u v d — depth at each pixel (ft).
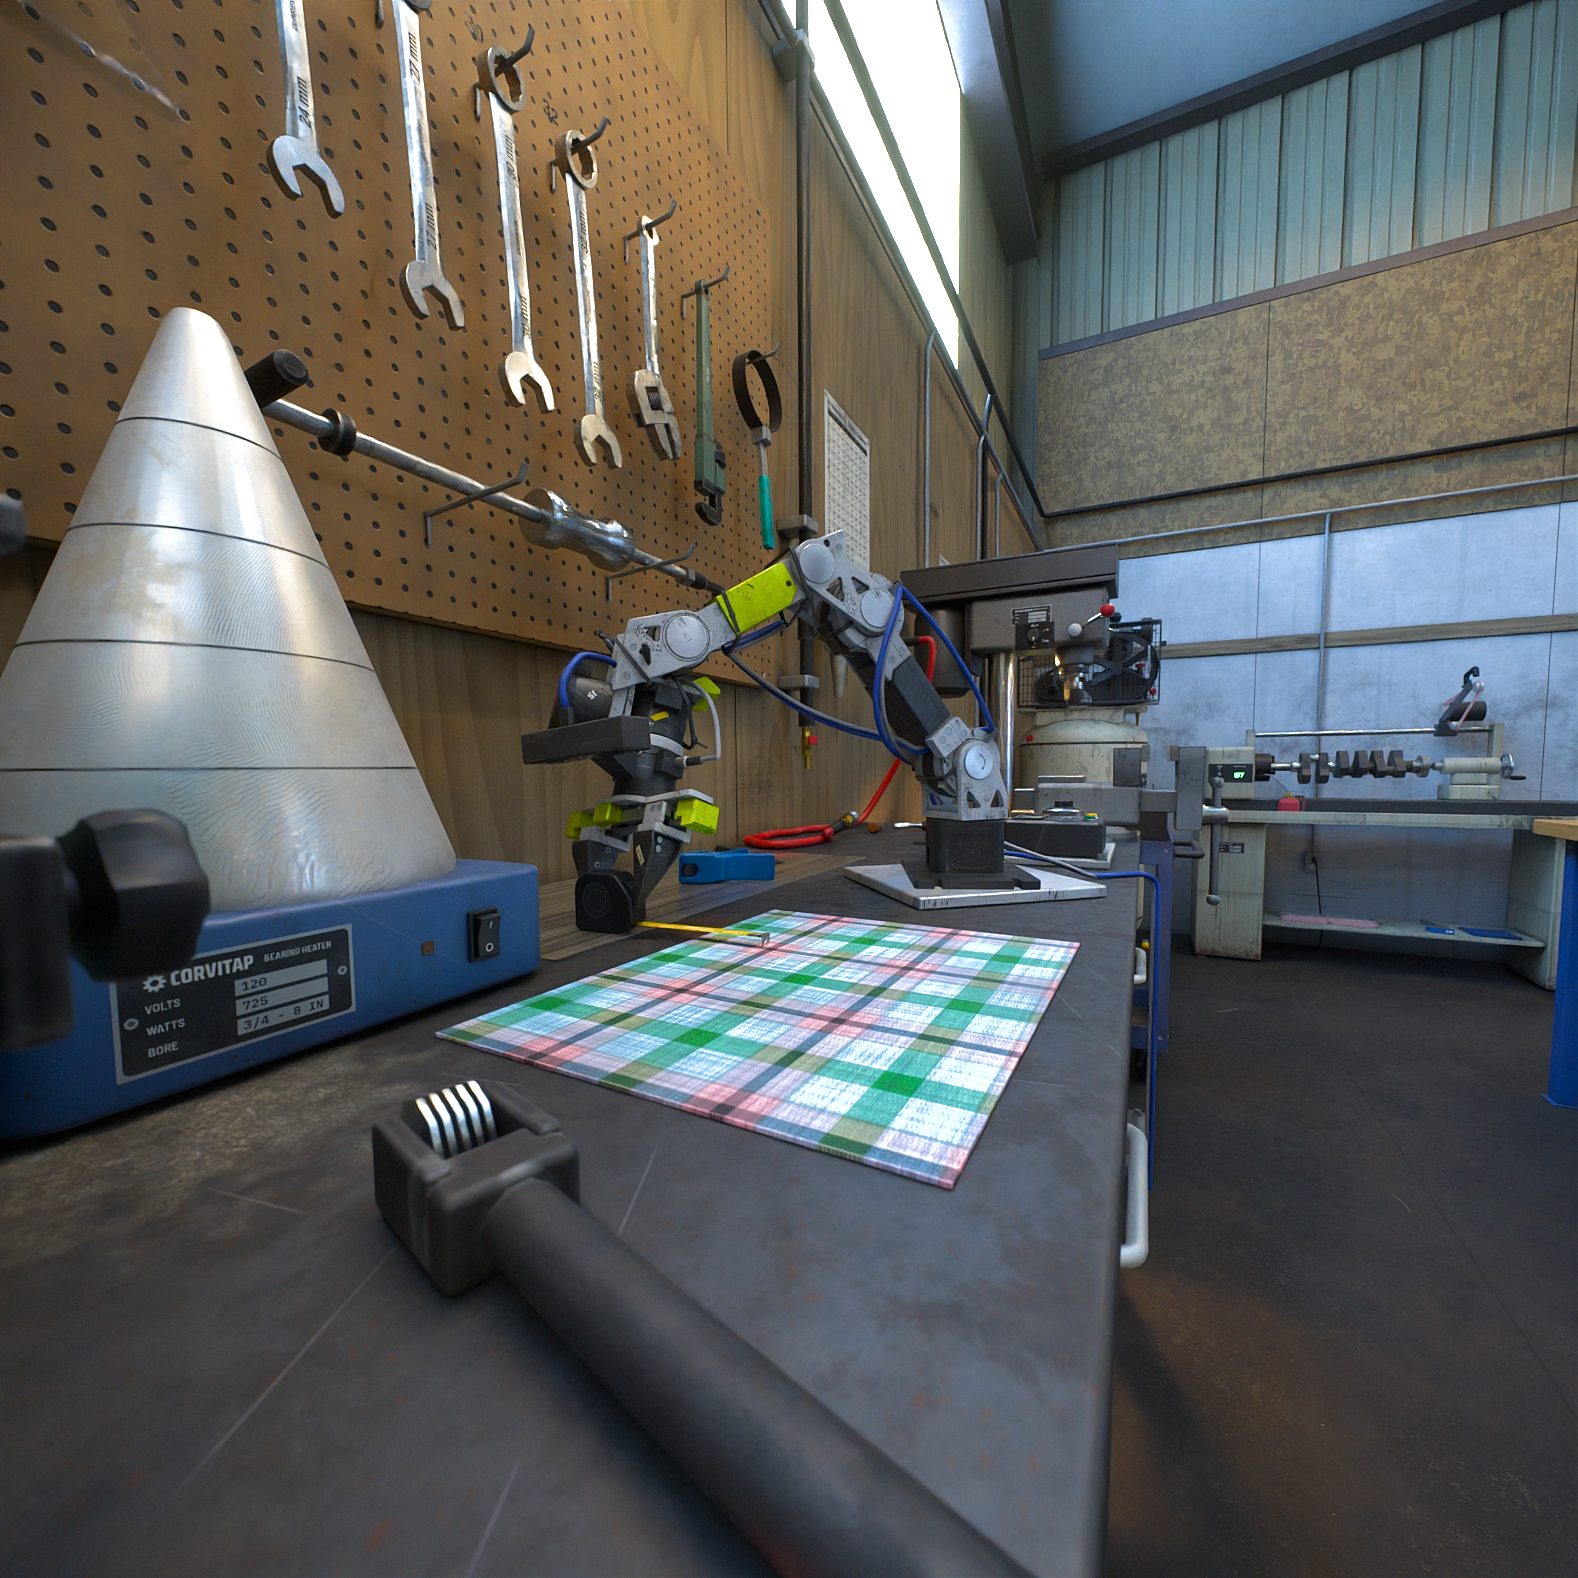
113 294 1.529
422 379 2.179
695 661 2.006
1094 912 2.107
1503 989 10.204
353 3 1.967
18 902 0.309
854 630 2.240
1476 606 11.411
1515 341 10.971
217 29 1.686
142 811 0.436
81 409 1.488
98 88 1.500
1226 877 11.785
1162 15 11.668
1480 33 11.423
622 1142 0.831
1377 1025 8.841
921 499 7.218
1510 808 10.321
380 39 2.037
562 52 2.654
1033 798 4.464
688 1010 1.260
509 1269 0.558
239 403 1.233
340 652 1.269
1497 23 11.320
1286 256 12.764
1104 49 12.205
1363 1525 3.045
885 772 6.421
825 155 4.951
